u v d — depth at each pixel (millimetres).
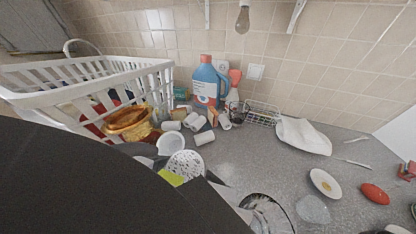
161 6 464
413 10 242
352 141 419
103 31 670
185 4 432
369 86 373
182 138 224
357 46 325
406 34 269
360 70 359
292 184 278
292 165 327
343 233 194
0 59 509
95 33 708
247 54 475
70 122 182
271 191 264
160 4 460
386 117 409
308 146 353
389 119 408
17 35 459
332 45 349
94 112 205
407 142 347
